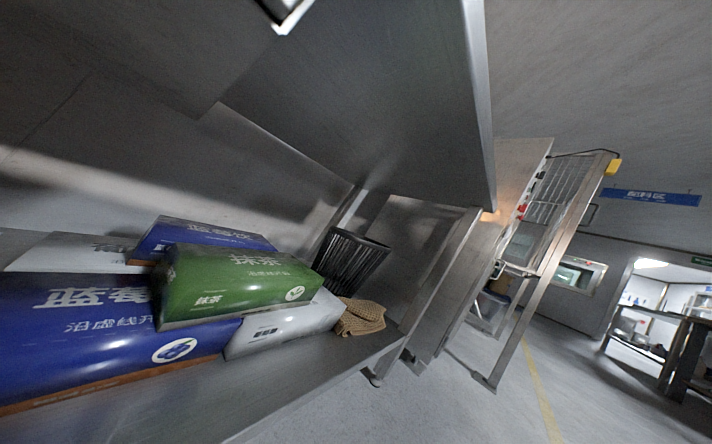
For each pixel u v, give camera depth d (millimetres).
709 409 1524
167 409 194
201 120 561
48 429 155
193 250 300
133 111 472
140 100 473
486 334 1295
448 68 199
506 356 724
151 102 486
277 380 267
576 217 801
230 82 189
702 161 1530
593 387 1086
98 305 213
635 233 3090
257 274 300
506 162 793
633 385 1407
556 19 1052
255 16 105
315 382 286
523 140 797
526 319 741
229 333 264
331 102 337
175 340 220
